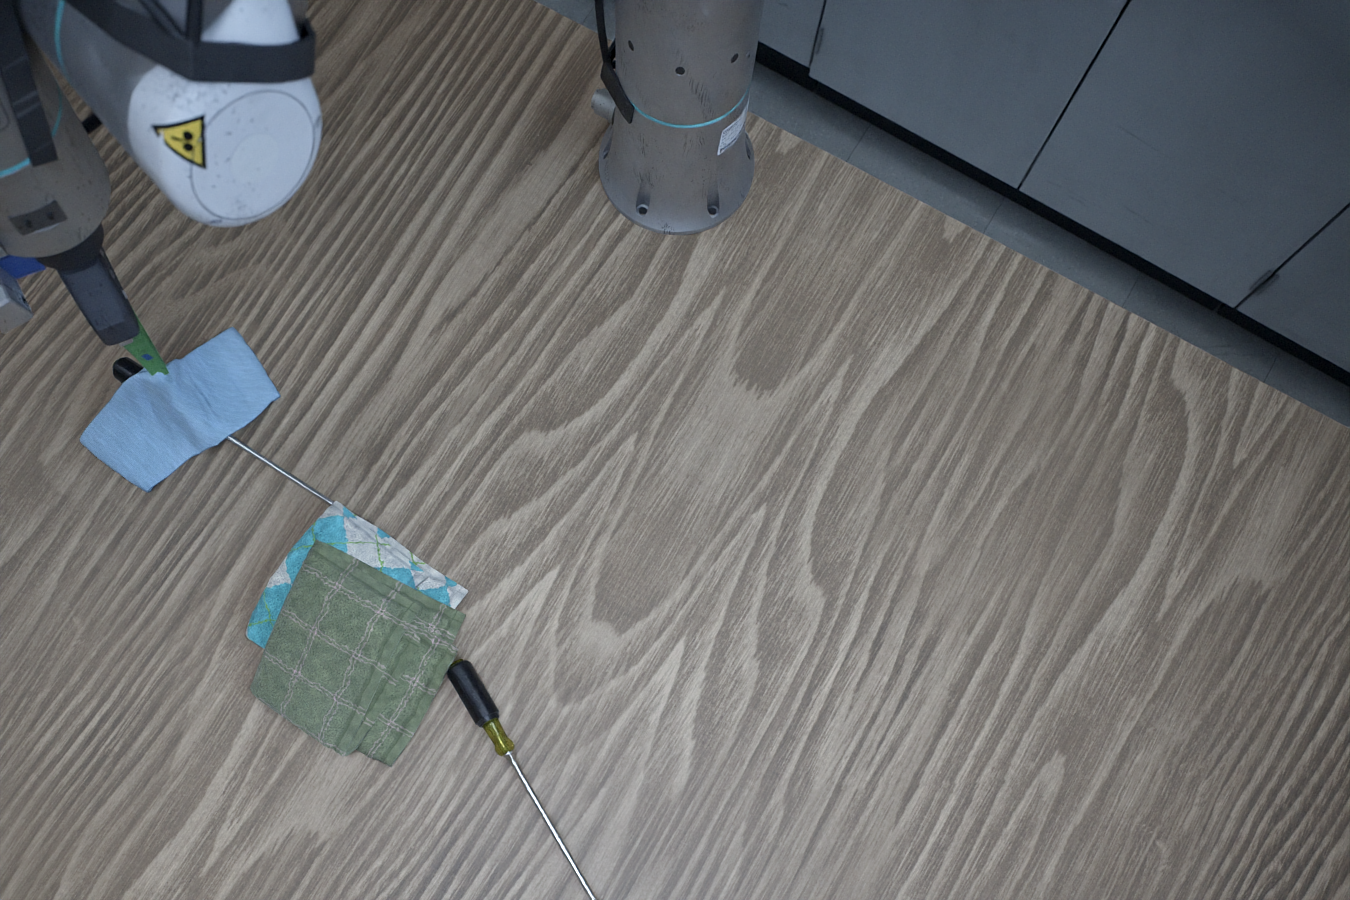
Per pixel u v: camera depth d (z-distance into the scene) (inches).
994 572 34.84
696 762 33.75
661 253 36.56
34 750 33.62
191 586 34.52
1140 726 34.06
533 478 35.21
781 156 37.21
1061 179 64.02
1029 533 35.07
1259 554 35.03
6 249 23.11
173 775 33.53
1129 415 35.77
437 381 35.73
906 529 35.05
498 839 33.31
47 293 36.14
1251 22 49.39
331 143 37.14
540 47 37.83
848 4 61.20
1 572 34.55
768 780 33.68
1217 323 69.78
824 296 36.36
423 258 36.46
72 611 34.36
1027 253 70.46
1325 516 35.26
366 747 33.23
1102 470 35.45
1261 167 55.88
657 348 35.99
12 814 33.29
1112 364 36.06
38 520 34.84
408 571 33.60
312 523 34.90
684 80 30.16
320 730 32.94
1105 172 61.77
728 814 33.50
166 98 17.57
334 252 36.47
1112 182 62.13
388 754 33.21
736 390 35.78
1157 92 55.37
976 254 36.67
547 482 35.19
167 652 34.17
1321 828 33.59
